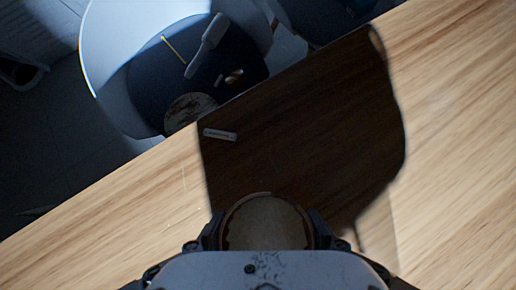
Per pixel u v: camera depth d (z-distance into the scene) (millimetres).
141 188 210
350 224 192
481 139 205
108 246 197
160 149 220
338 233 190
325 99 225
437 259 179
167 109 494
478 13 245
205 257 75
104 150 1002
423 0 253
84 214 206
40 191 965
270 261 72
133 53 544
